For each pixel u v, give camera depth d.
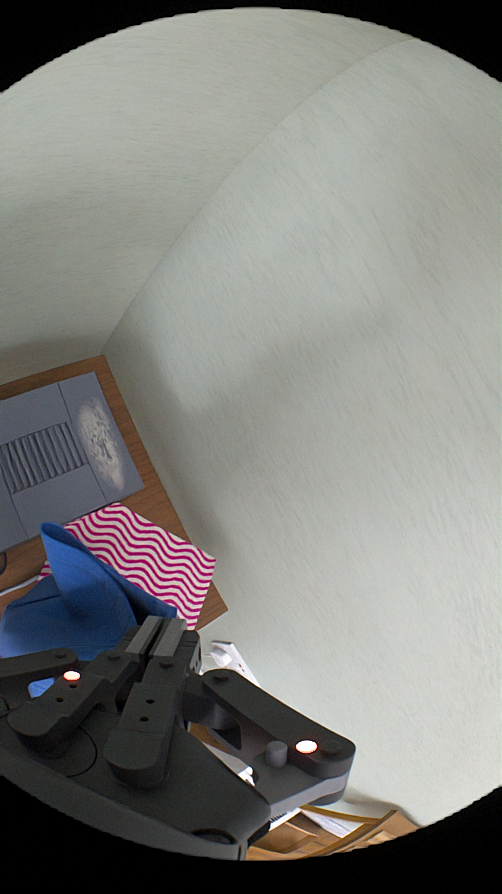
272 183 0.477
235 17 0.180
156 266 0.688
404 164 0.355
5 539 0.482
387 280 0.426
